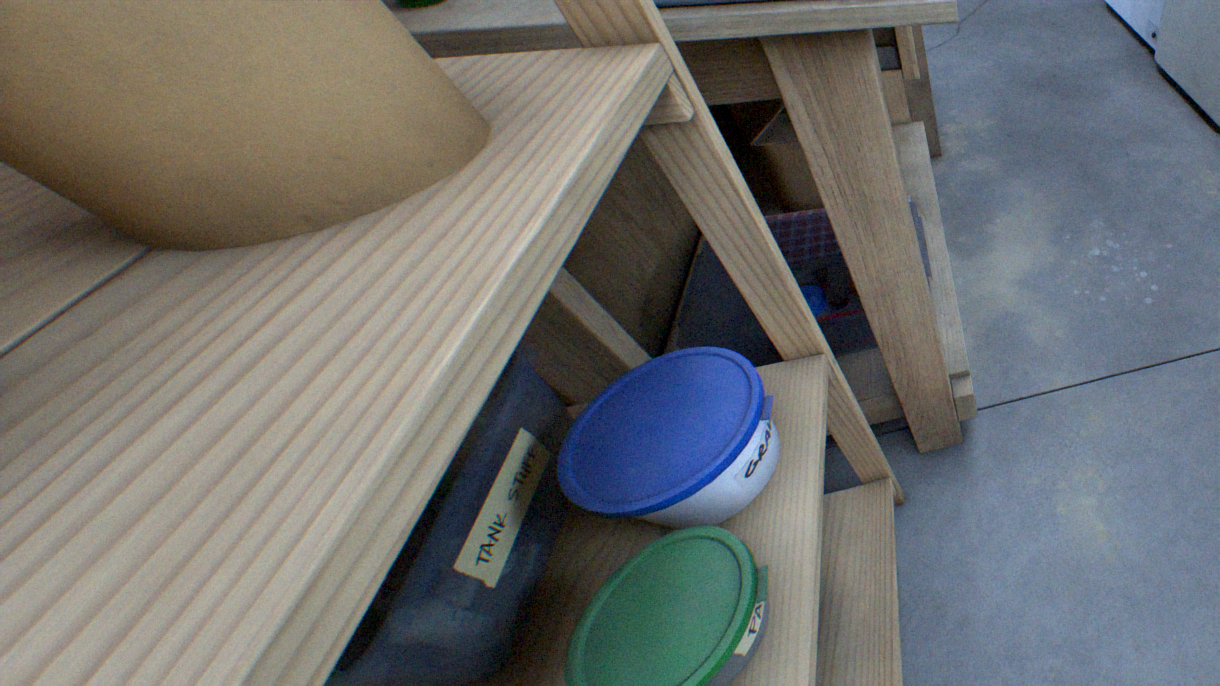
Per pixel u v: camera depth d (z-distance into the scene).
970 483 0.963
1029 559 0.875
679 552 0.369
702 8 0.371
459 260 0.186
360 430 0.139
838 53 0.444
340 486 0.129
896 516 0.917
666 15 0.359
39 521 0.121
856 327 0.972
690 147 0.379
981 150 1.783
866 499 0.814
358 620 0.123
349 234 0.193
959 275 1.349
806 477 0.480
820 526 0.462
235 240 0.184
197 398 0.144
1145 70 2.303
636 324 0.876
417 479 0.142
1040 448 1.018
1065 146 1.822
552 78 0.287
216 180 0.173
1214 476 0.990
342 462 0.133
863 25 0.399
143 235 0.179
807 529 0.448
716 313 0.984
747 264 0.467
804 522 0.452
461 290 0.176
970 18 2.683
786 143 1.089
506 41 0.341
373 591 0.127
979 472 0.979
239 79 0.167
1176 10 2.022
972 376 1.130
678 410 0.422
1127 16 2.590
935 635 0.795
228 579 0.114
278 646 0.109
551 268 0.203
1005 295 1.305
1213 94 1.874
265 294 0.171
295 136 0.180
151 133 0.160
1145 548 0.894
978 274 1.354
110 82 0.151
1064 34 2.573
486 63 0.297
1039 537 0.901
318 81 0.181
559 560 0.424
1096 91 2.137
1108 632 0.806
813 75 0.451
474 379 0.163
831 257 1.104
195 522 0.122
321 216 0.193
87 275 0.174
